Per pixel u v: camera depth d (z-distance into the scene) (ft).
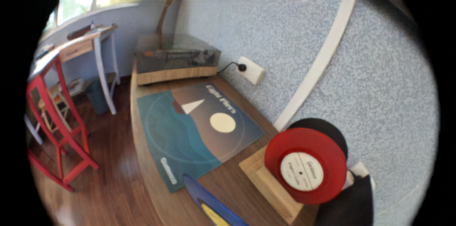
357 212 0.300
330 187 0.439
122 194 1.376
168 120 0.959
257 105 1.723
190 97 1.273
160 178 0.623
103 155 1.641
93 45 1.013
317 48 0.875
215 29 1.954
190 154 0.814
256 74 1.477
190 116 1.077
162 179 0.624
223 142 0.986
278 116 1.486
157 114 0.961
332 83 0.873
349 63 0.671
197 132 0.975
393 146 0.369
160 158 0.707
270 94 1.497
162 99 1.114
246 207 0.657
